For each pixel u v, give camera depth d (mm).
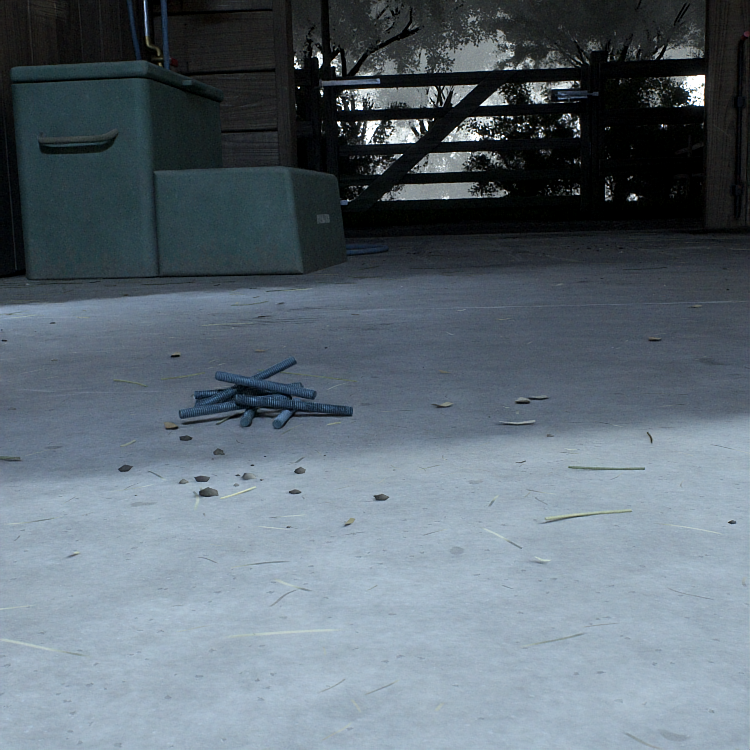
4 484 507
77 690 283
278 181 2137
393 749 247
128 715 268
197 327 1197
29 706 274
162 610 338
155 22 3610
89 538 417
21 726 263
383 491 474
